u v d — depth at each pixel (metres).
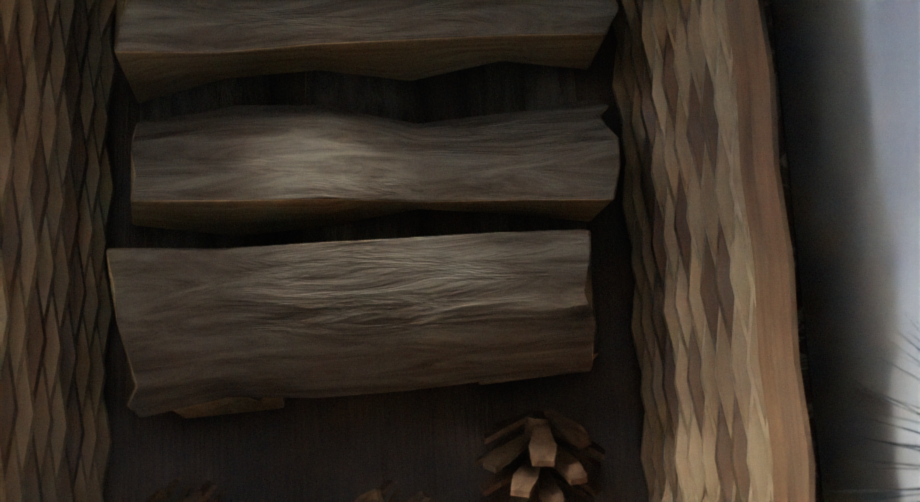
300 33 0.795
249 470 0.862
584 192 0.783
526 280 0.775
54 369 0.780
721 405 0.719
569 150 0.792
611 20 0.813
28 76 0.780
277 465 0.863
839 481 0.767
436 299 0.769
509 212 0.832
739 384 0.685
